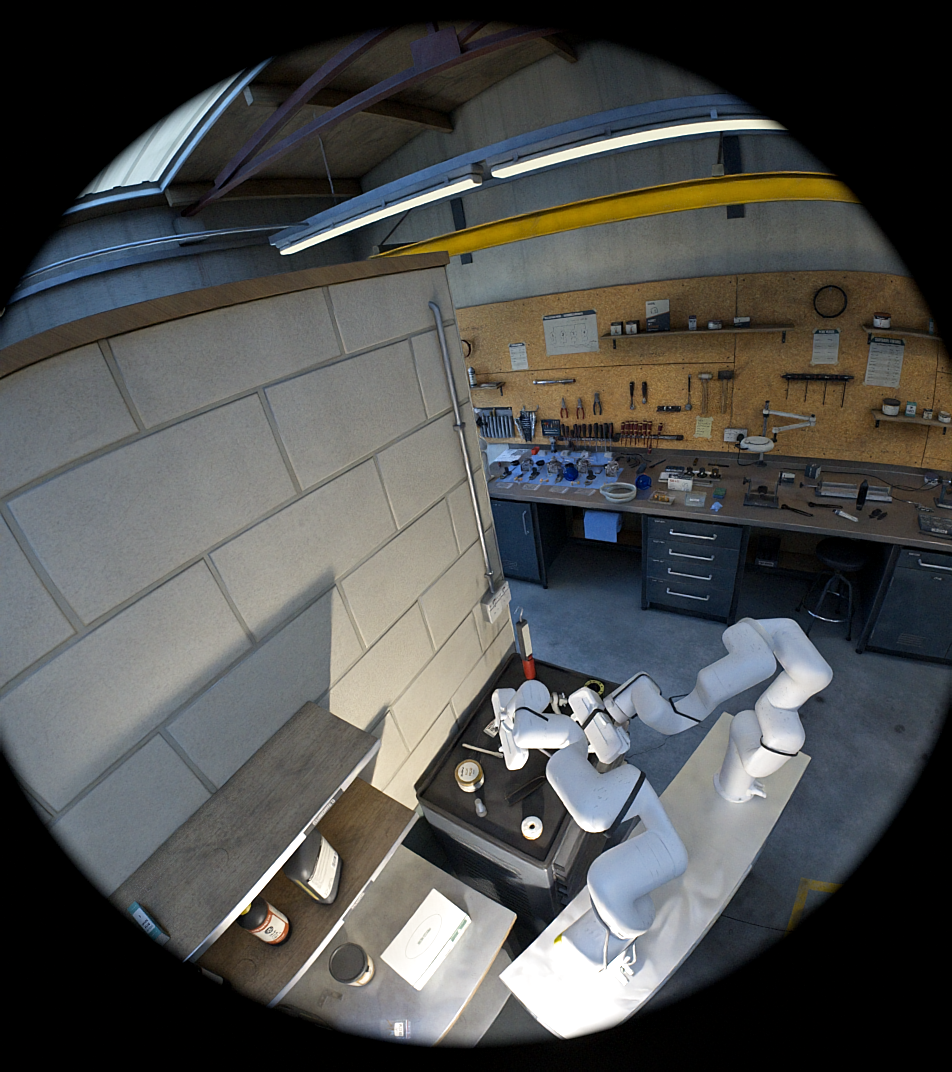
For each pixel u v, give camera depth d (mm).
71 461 569
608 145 1525
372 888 1214
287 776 824
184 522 721
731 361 2797
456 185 1894
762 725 1018
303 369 876
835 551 2480
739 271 2530
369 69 2010
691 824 1179
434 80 2353
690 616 3118
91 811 618
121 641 655
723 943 1481
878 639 2374
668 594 3054
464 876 1609
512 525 3499
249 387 785
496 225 2262
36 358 498
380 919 1135
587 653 3019
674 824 1191
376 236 3723
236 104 1854
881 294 2122
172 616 722
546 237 3034
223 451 762
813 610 2900
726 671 949
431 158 3120
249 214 3065
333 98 2096
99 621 627
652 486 3000
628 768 749
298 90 1774
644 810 709
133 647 671
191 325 680
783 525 2363
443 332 1178
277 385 830
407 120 2554
